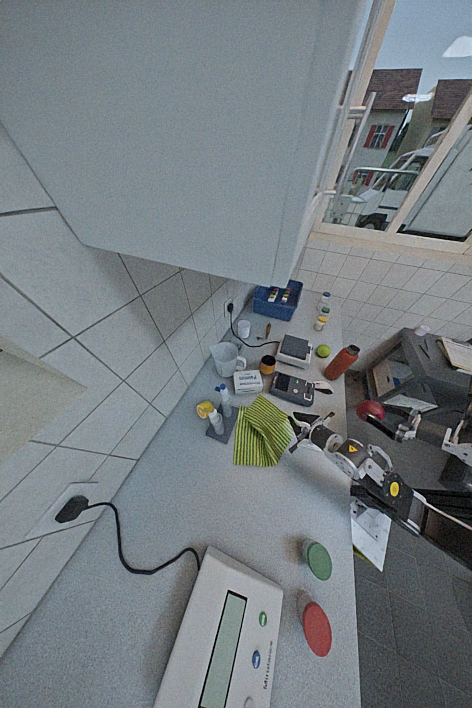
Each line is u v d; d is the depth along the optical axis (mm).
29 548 295
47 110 134
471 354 1076
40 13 100
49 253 208
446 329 1200
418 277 1040
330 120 96
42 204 191
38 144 156
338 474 526
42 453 268
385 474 315
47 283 214
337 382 760
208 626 300
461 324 1145
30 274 199
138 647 321
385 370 1456
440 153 838
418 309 1170
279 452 551
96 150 143
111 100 117
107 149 139
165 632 332
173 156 127
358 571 952
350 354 630
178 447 549
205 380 726
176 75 99
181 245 180
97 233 209
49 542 327
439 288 1043
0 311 186
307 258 1180
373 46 712
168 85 103
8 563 271
